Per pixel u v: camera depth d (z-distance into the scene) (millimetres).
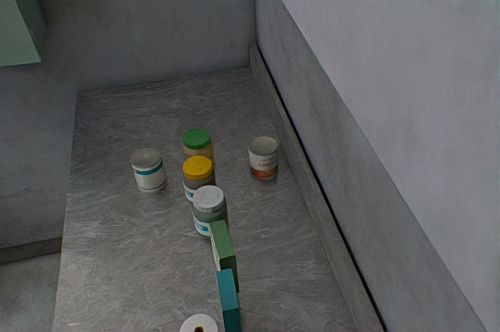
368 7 740
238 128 1515
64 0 1511
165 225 1234
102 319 1049
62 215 2103
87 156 1444
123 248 1186
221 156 1421
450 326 660
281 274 1112
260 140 1315
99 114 1597
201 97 1648
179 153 1438
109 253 1177
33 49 1371
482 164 523
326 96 1022
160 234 1213
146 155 1287
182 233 1213
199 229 1175
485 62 489
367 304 937
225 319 930
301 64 1176
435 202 639
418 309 752
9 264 2213
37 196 2004
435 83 587
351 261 1011
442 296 666
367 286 976
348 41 845
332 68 955
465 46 517
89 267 1149
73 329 1035
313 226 1212
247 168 1379
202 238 1198
